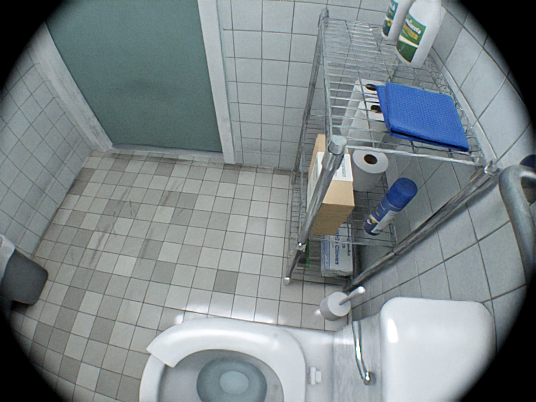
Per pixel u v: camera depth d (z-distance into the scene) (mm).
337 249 1008
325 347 632
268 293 1100
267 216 1312
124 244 1221
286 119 1181
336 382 546
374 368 363
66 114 1313
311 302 1079
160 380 596
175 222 1290
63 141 1326
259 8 786
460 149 389
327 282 1126
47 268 1139
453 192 503
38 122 1134
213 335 627
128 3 851
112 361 934
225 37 886
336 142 370
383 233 845
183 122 1370
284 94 1068
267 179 1444
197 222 1291
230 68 994
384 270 799
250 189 1406
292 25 823
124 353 954
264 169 1485
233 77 1028
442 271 507
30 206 1150
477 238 417
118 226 1275
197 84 1152
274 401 665
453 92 491
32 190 1154
